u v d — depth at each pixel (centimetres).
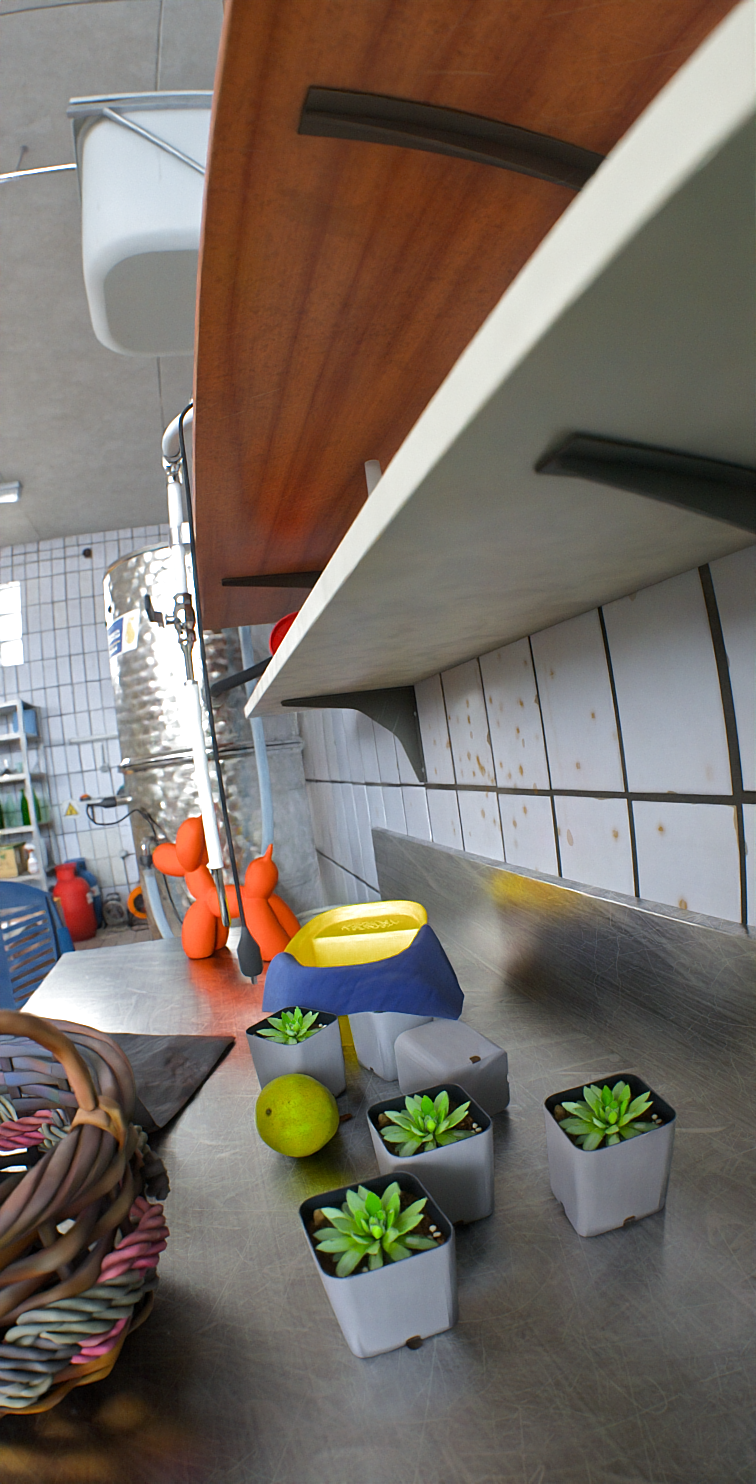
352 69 14.5
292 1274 28.6
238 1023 70.7
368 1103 49.3
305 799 149.5
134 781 134.4
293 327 33.8
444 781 88.3
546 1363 19.4
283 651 56.1
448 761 85.8
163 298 123.5
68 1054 21.8
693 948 39.8
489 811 75.1
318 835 201.0
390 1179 29.1
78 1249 18.4
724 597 35.0
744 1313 18.5
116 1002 80.5
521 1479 12.7
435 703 87.4
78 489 392.0
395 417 48.1
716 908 39.2
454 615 45.3
